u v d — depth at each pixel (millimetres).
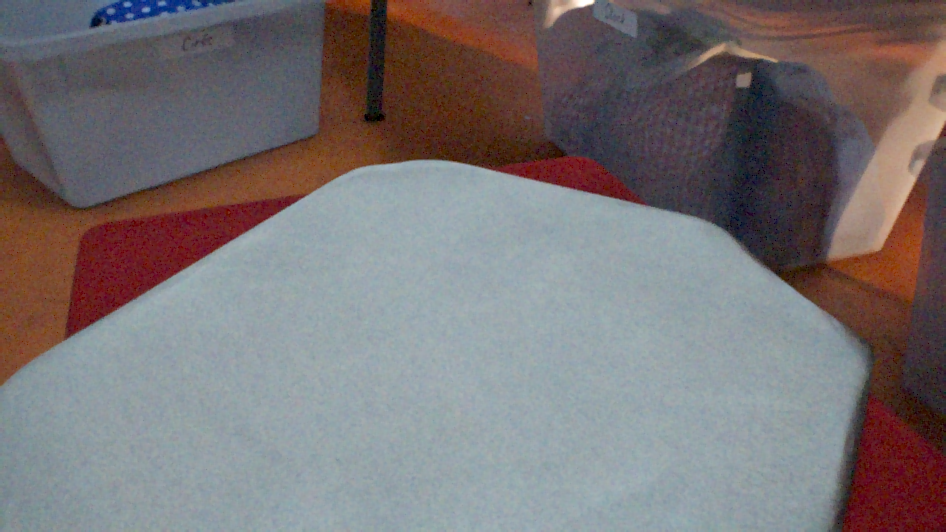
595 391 385
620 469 340
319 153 1485
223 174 1403
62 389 378
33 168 1353
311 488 331
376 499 326
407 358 406
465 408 374
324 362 403
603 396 382
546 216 541
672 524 310
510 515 318
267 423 365
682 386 388
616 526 310
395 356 408
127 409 367
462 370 398
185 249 515
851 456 355
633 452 349
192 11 1249
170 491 326
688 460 344
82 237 526
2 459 345
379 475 338
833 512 327
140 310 442
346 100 1733
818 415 374
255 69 1392
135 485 326
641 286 465
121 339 416
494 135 1564
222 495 327
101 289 474
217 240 525
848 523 325
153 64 1252
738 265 479
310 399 379
